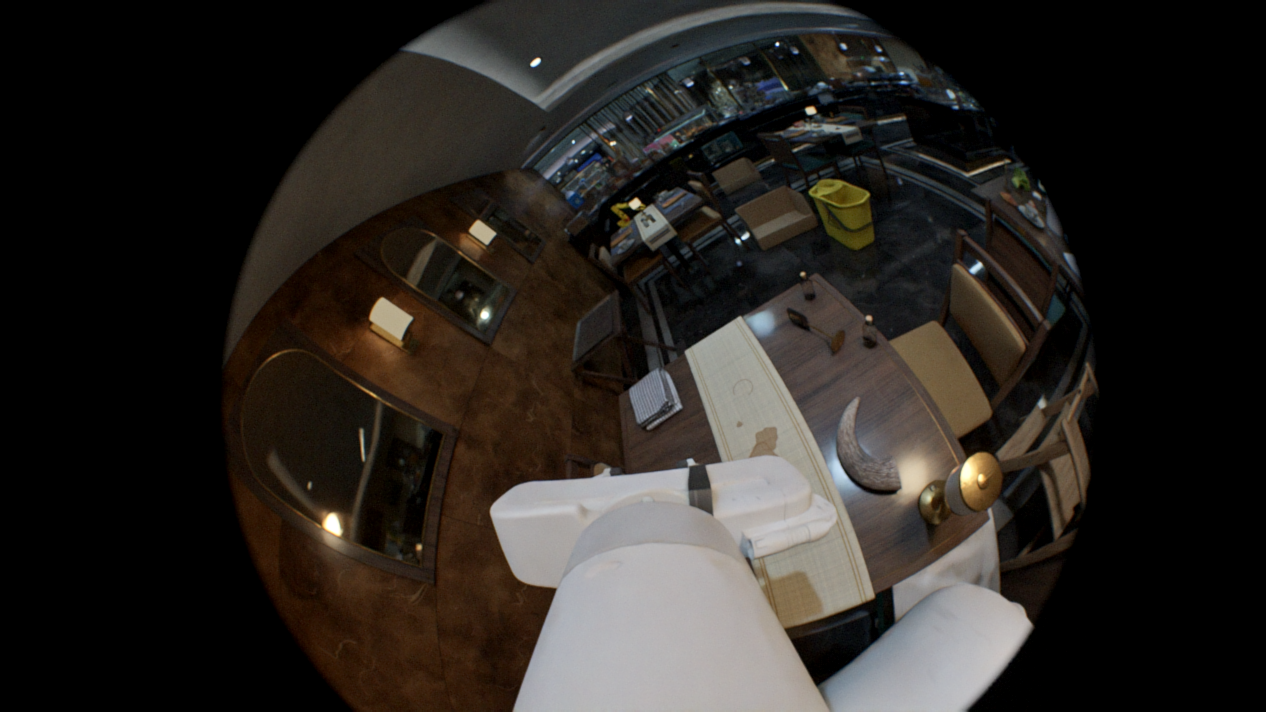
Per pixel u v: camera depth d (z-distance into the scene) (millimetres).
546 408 1406
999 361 317
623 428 999
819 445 555
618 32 650
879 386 507
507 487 979
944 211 944
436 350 939
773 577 475
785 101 2121
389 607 329
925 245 1069
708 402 813
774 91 2242
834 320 654
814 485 521
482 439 985
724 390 797
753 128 2575
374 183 452
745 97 2233
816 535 107
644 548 69
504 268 1609
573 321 2086
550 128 2105
